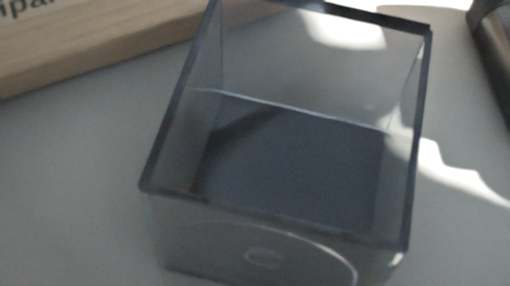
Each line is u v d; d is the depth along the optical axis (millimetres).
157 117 282
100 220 254
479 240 263
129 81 292
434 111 297
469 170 281
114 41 279
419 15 329
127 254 248
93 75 292
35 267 242
